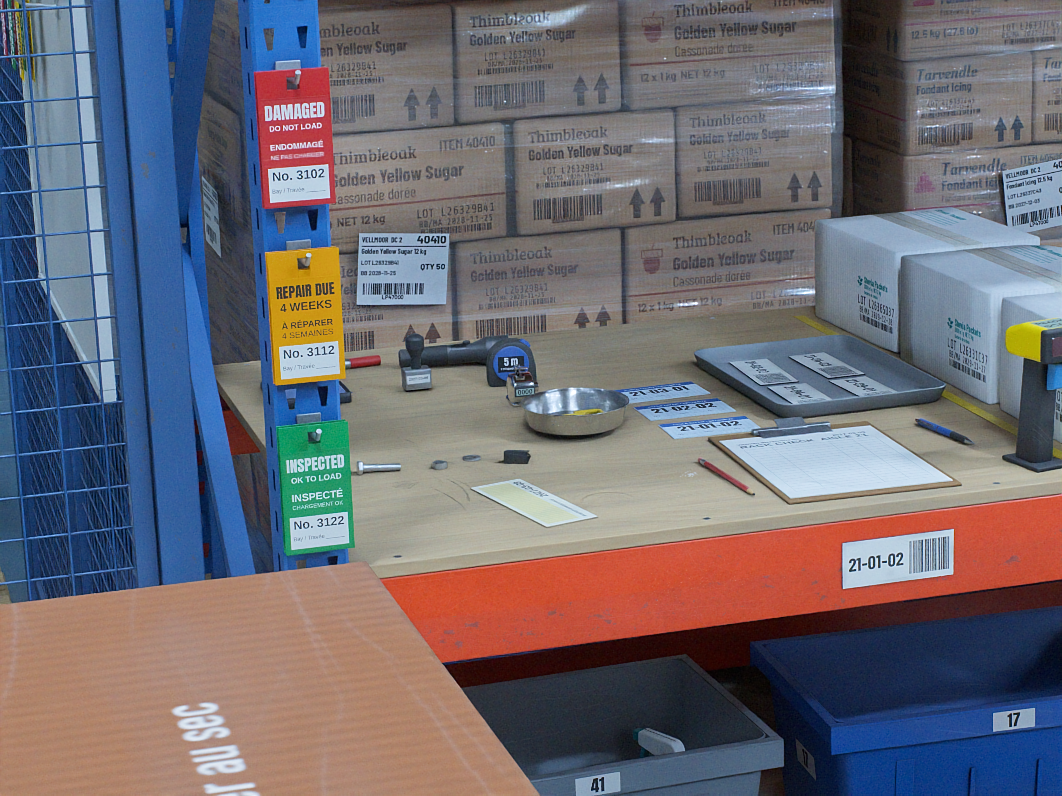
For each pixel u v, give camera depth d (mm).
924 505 3078
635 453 3312
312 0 2720
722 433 3389
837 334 3932
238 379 3785
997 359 3475
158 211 2782
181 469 2859
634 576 2990
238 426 3851
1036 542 3136
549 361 3828
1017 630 4267
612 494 3134
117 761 616
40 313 4504
